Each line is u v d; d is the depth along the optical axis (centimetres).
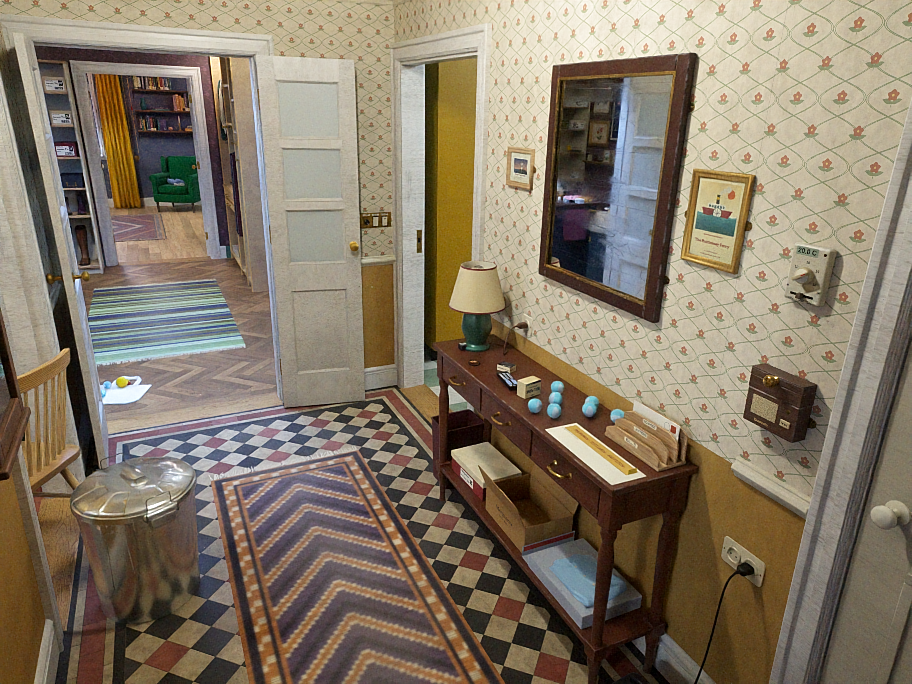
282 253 375.0
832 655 164.0
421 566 270.4
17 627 188.1
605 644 206.9
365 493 320.0
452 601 252.1
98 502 225.3
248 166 616.9
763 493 175.7
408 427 387.4
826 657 165.6
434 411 407.7
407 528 294.8
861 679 157.8
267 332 542.6
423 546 283.3
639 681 190.0
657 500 196.0
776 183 159.9
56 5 305.7
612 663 226.6
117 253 806.2
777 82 156.5
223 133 724.8
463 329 280.7
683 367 196.3
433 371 470.1
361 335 403.7
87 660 224.5
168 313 583.8
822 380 155.5
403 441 371.1
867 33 136.9
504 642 234.1
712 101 174.4
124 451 355.4
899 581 146.0
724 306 179.2
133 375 452.9
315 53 358.8
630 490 184.7
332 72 349.5
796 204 155.8
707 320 185.4
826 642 164.5
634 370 217.2
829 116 146.0
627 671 223.6
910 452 140.0
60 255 292.4
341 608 247.4
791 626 170.4
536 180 257.0
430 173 446.4
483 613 247.0
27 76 267.8
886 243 136.0
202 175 757.8
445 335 480.1
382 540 285.9
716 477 190.2
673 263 194.6
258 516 300.9
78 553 276.1
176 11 325.8
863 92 138.9
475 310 268.9
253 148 613.8
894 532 145.4
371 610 246.7
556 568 233.6
